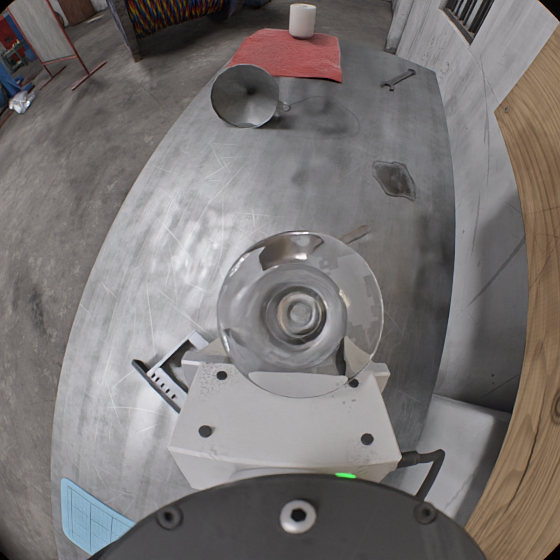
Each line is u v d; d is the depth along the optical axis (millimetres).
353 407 109
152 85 1653
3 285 1212
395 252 358
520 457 108
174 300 341
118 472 273
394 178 392
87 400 301
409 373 316
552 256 141
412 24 1145
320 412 107
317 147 405
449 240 365
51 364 1096
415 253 358
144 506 260
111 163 1424
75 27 3046
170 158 402
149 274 350
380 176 391
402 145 413
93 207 1339
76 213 1333
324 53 500
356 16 2167
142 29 1432
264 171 391
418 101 456
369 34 1969
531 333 152
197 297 342
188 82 1634
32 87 1996
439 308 337
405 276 349
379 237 364
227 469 86
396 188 386
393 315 336
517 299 293
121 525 242
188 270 351
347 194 381
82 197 1362
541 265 155
